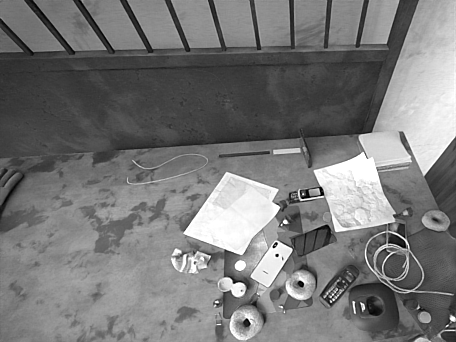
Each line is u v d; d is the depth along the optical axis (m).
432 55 0.928
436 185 1.193
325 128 1.104
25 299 0.599
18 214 0.707
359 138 0.881
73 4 0.650
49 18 0.669
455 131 1.354
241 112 0.961
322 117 1.044
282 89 0.896
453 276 0.682
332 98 0.963
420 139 1.372
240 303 0.618
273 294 0.615
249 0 0.643
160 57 0.725
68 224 0.700
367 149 0.853
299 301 0.628
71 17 0.674
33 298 0.601
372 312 0.619
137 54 0.714
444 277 0.674
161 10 0.688
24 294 0.604
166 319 0.594
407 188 0.826
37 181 0.764
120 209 0.732
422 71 0.984
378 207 0.781
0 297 0.598
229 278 0.637
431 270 0.677
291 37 0.738
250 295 0.629
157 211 0.735
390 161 0.833
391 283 0.660
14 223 0.693
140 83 0.802
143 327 0.583
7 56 0.677
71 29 0.698
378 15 0.779
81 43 0.731
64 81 0.762
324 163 0.861
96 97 0.823
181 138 1.036
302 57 0.786
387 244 0.695
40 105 0.819
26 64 0.691
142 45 0.759
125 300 0.610
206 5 0.693
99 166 0.804
